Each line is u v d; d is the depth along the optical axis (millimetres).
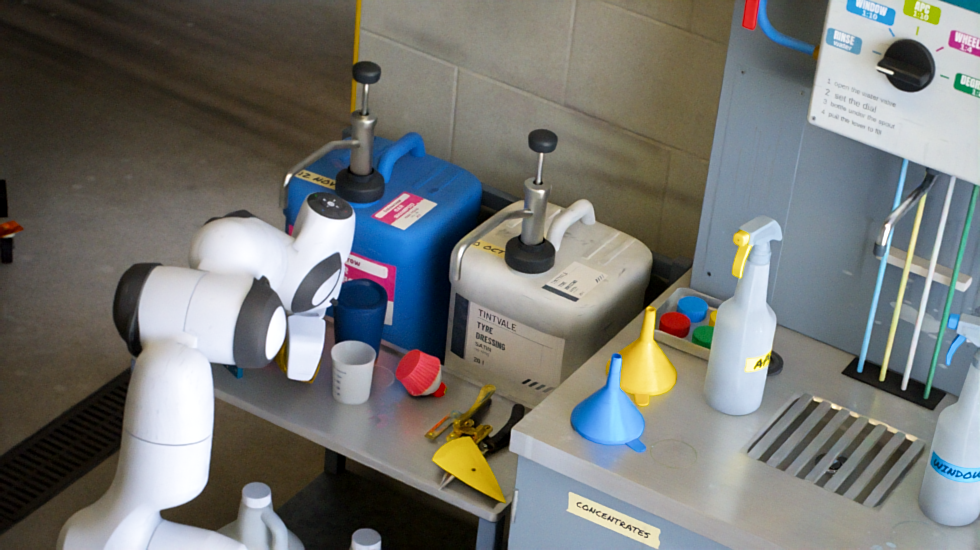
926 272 3311
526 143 3824
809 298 3465
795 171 3370
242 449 4574
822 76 3139
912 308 3384
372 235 3640
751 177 3413
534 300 3536
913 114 3098
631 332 3452
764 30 3224
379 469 3441
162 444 2871
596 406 3217
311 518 4212
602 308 3551
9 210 5171
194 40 5928
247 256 2968
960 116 3065
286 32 6027
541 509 3285
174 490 2899
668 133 3676
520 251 3542
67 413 4602
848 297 3430
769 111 3344
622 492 3174
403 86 3896
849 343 3468
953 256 3308
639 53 3631
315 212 3312
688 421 3285
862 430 3358
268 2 6152
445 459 3434
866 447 3288
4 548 4248
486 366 3654
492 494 3398
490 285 3566
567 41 3688
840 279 3422
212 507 4417
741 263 3157
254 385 3564
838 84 3133
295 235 3356
